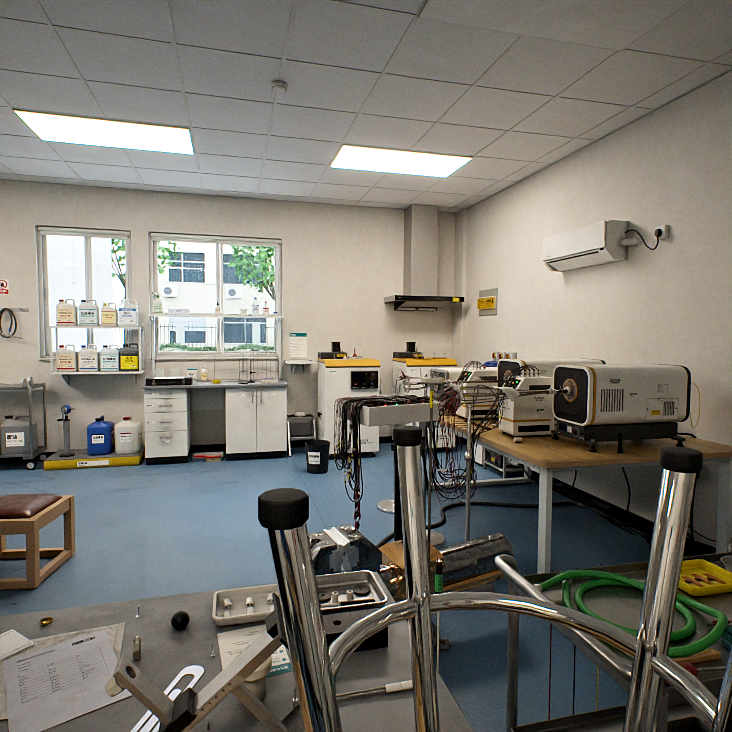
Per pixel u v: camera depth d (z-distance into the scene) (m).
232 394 5.694
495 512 4.164
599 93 3.451
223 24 2.708
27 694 0.782
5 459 5.673
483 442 3.343
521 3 2.498
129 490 4.682
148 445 5.506
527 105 3.630
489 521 3.963
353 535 2.245
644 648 0.404
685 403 3.019
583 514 4.139
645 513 3.816
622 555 3.381
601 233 3.934
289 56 3.009
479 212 6.288
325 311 6.471
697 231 3.380
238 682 0.637
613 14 2.585
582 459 2.684
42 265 5.722
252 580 2.998
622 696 2.073
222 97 3.530
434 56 2.998
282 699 0.773
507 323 5.671
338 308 6.510
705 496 3.338
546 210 4.966
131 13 2.628
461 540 3.595
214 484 4.875
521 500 4.470
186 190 5.860
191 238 6.037
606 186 4.182
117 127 4.042
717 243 3.244
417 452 0.488
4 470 5.342
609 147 4.148
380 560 2.250
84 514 4.068
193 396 6.083
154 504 4.305
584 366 2.921
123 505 4.279
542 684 2.135
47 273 5.752
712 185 3.276
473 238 6.446
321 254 6.419
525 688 2.110
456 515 4.087
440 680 0.818
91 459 5.435
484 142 4.327
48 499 3.138
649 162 3.759
